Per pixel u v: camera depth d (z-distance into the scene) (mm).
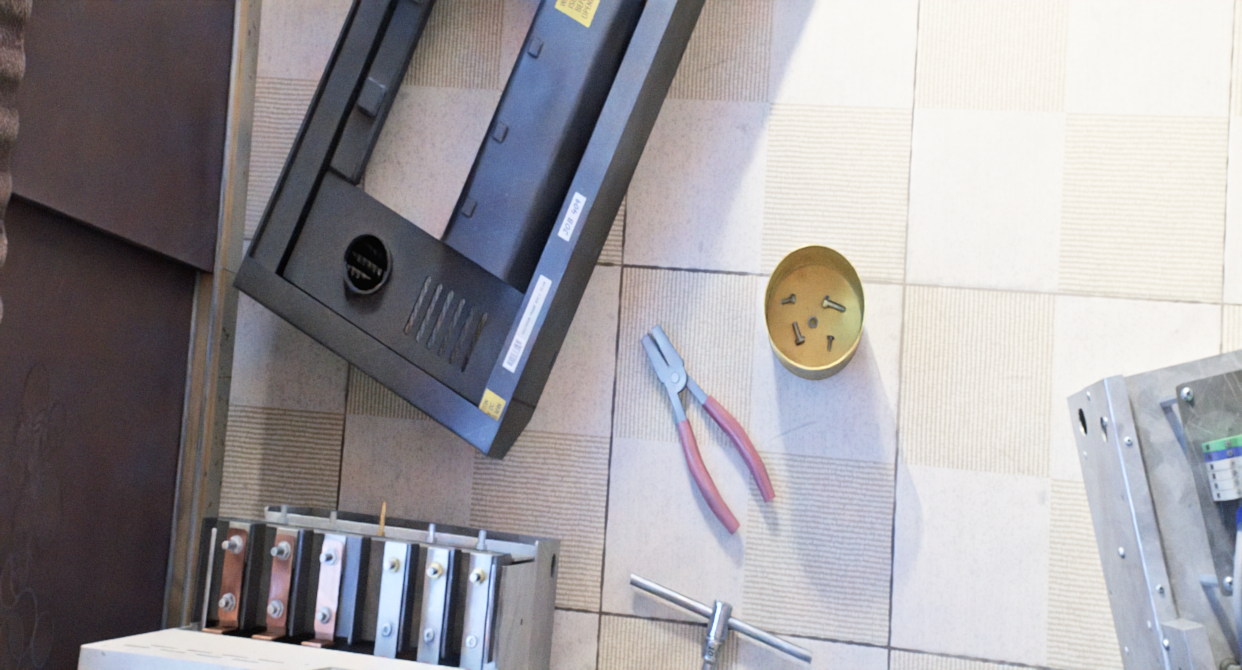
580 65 1286
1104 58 1313
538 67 1293
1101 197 1301
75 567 1200
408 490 1388
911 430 1310
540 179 1283
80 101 1135
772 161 1357
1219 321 1274
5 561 1101
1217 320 1275
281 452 1414
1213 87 1294
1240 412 1036
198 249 1348
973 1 1338
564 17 1293
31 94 1069
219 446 1411
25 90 1062
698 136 1372
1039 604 1277
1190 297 1280
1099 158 1305
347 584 1148
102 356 1222
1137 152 1300
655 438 1351
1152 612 1091
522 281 1295
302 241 1346
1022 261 1308
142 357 1290
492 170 1292
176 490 1364
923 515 1301
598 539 1351
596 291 1375
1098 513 1239
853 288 1316
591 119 1299
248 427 1423
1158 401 1110
